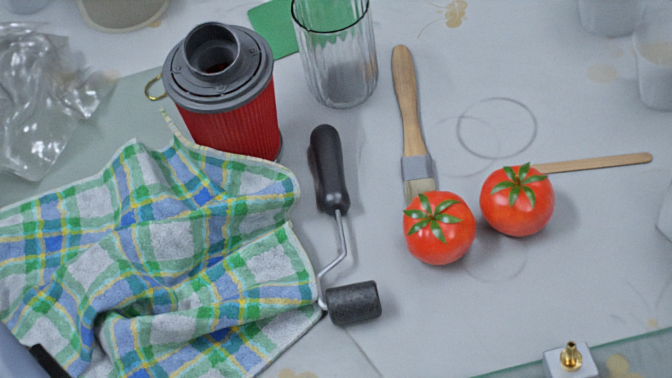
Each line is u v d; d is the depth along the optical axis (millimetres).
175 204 975
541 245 928
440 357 881
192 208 988
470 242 906
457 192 969
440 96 1034
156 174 988
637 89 1008
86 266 915
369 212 969
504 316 895
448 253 899
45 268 975
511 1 1090
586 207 943
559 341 876
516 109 1013
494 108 1017
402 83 1038
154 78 1089
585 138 984
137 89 1089
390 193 978
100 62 1116
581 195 951
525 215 902
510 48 1056
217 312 883
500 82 1034
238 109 921
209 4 1144
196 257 939
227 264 938
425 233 901
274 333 908
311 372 889
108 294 891
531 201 902
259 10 1122
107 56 1120
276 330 909
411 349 889
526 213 902
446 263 912
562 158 975
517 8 1084
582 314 887
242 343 905
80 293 913
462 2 1098
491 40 1065
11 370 647
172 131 1020
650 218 929
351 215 970
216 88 914
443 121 1016
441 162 990
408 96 1028
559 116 1002
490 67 1046
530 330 885
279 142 1011
